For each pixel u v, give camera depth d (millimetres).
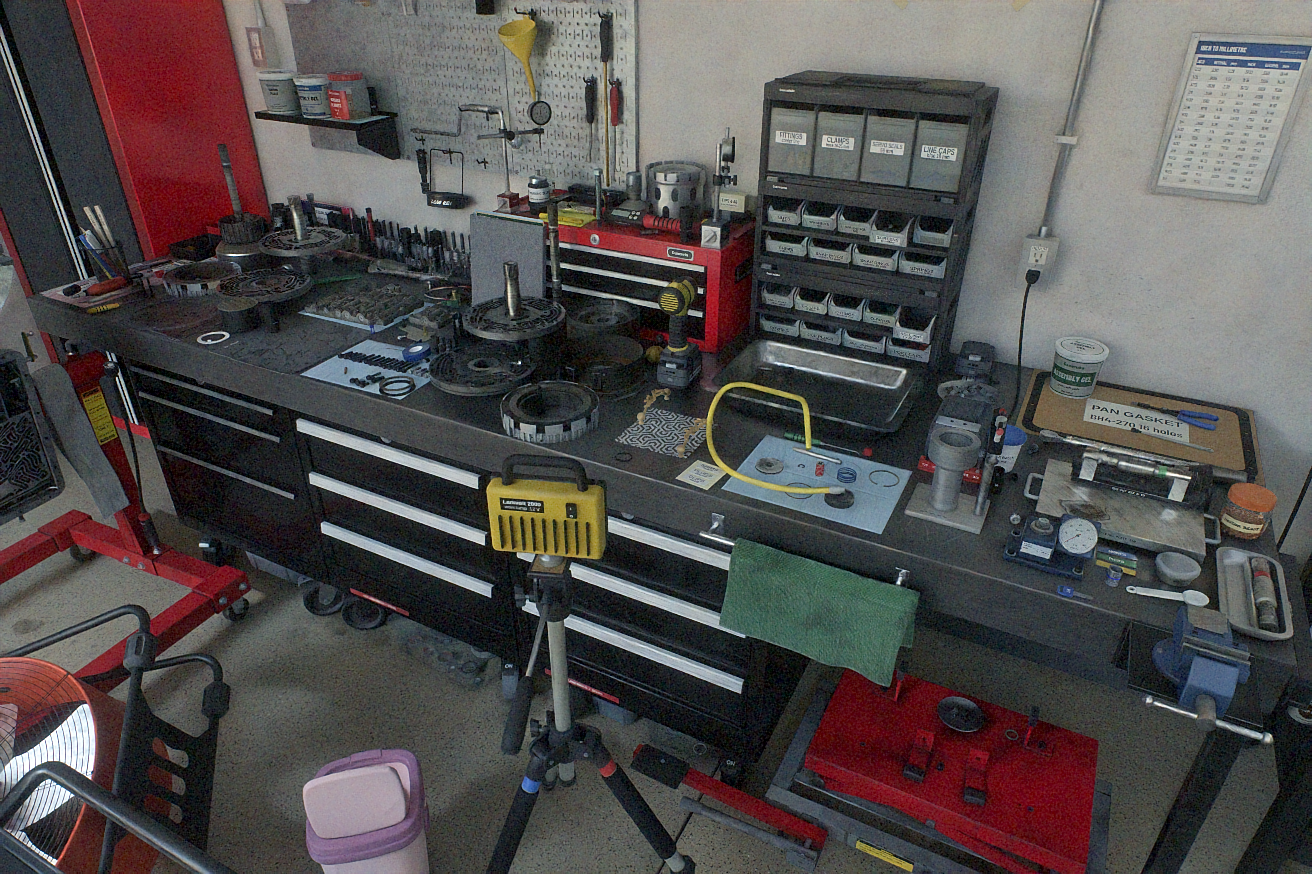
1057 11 1710
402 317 2292
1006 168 1881
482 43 2330
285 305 2363
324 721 2208
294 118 2548
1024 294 1981
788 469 1638
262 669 2365
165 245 2737
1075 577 1355
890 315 1974
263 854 1884
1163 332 1881
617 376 1862
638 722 2213
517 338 1945
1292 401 1824
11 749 1776
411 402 1868
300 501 2295
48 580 2687
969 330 2079
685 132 2192
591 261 2157
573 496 1118
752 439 1738
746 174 2166
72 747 1721
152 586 2666
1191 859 1890
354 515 2205
